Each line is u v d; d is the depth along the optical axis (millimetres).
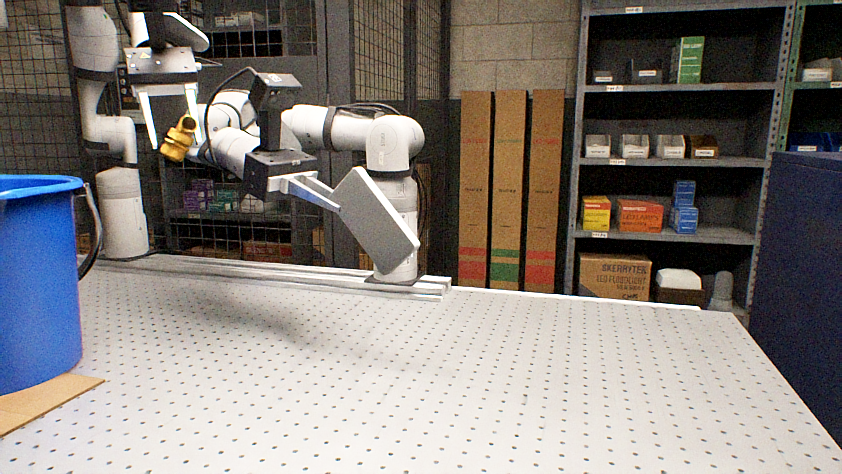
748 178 2907
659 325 972
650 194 3180
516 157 3128
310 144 1163
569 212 2872
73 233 790
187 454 591
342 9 1712
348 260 1884
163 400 707
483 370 793
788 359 1304
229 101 1142
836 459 584
